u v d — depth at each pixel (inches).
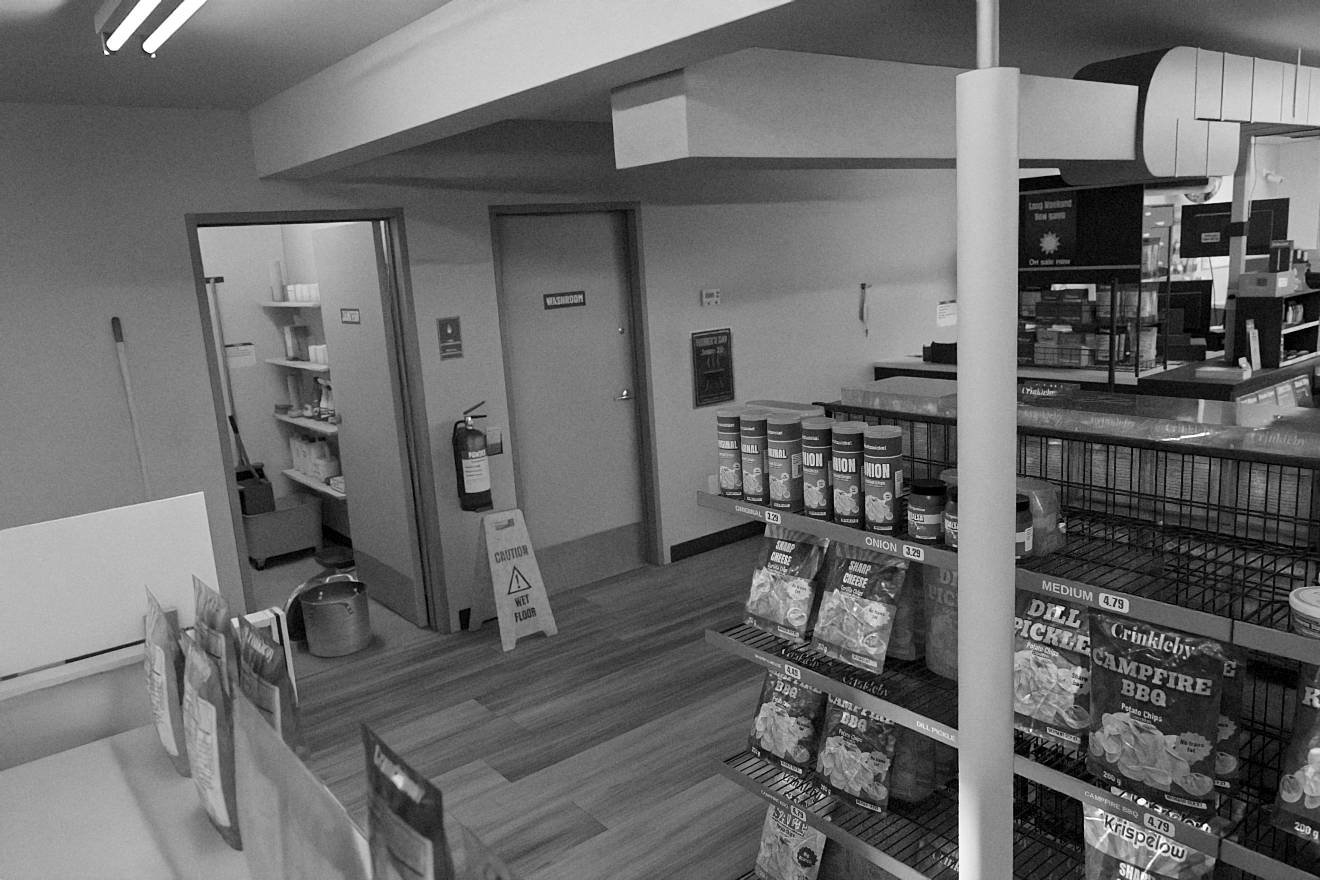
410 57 105.48
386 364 179.19
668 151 86.19
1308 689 59.24
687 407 216.57
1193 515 74.74
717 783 127.94
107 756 48.46
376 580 203.63
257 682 41.22
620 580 209.19
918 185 258.13
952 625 80.60
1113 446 78.99
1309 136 191.65
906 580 85.01
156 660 45.38
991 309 57.49
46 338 139.34
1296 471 68.63
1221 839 59.57
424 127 108.61
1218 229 215.55
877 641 83.29
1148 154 133.01
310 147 133.88
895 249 255.25
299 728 40.80
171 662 44.67
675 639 175.80
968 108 55.93
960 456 60.75
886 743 86.54
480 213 179.59
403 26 105.49
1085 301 212.97
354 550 211.50
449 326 178.22
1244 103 150.15
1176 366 212.89
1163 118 134.47
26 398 138.67
